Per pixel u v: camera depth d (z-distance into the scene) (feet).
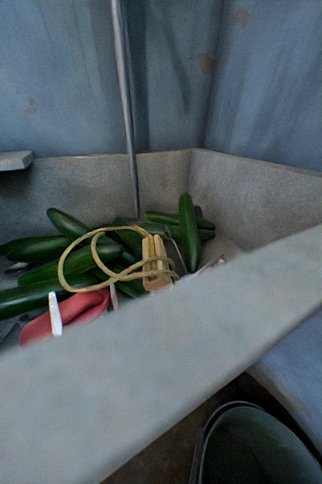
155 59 1.053
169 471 1.595
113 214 1.410
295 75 0.823
